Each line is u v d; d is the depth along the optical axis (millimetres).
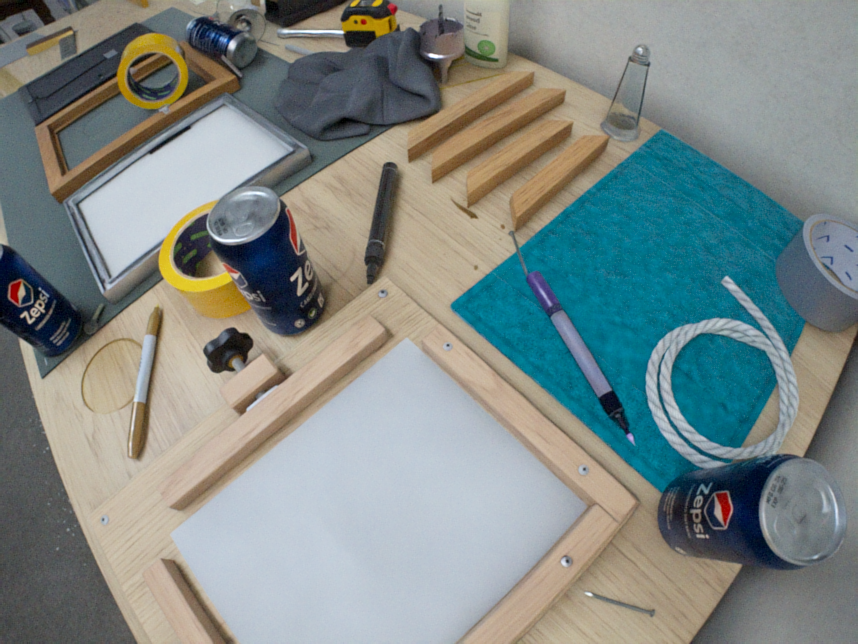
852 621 168
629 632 247
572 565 244
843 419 299
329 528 280
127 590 258
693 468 294
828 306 318
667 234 403
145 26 799
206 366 366
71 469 322
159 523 283
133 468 322
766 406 315
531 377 342
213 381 358
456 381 326
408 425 313
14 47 876
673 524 250
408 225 430
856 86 309
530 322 364
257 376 312
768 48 345
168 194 467
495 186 446
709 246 393
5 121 658
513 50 608
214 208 290
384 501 287
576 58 538
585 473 271
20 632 968
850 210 372
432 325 352
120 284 396
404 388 327
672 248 394
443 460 299
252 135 507
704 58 405
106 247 434
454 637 241
